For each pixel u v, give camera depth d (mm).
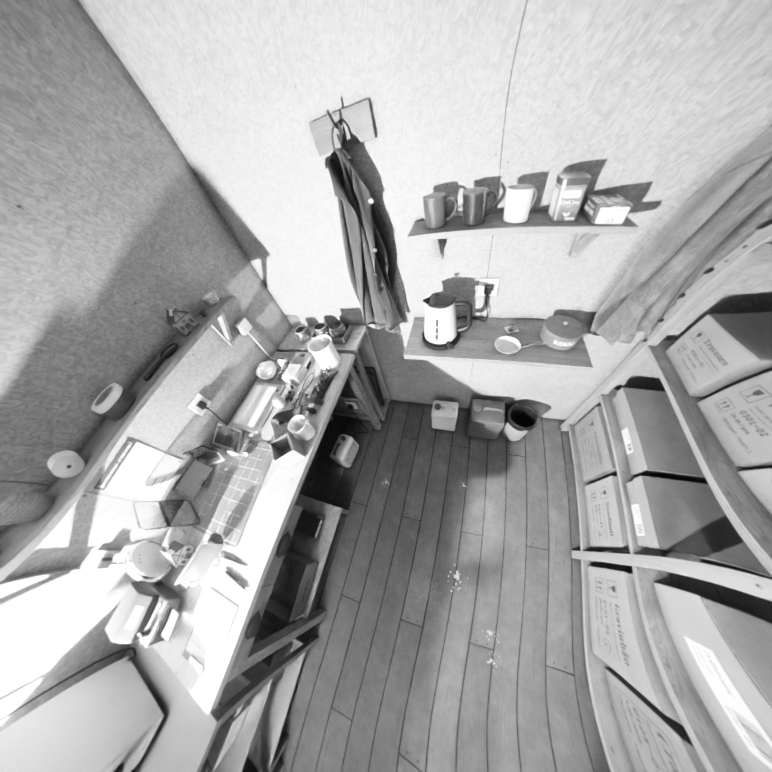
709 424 568
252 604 650
